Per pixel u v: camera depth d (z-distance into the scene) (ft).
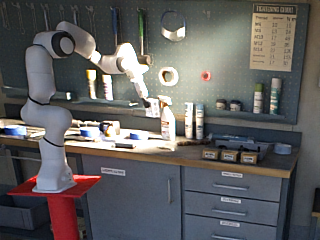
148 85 8.488
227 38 7.729
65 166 6.043
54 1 8.155
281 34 7.479
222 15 7.570
